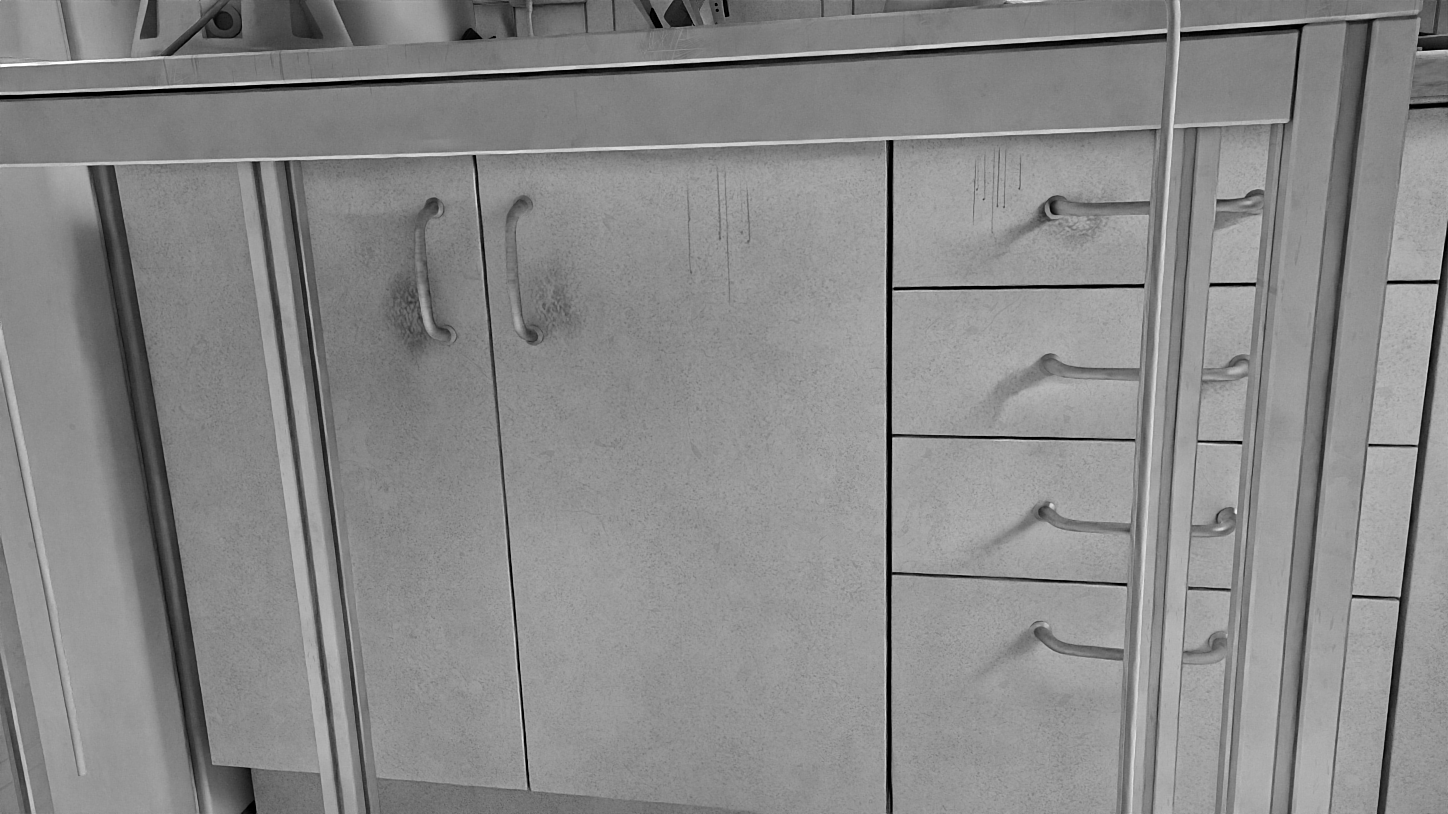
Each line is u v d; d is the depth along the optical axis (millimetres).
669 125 501
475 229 1048
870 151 955
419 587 1158
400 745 1212
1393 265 894
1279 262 450
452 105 526
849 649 1074
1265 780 502
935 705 1069
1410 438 923
